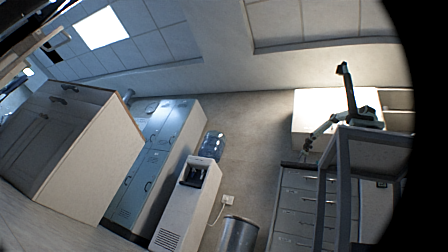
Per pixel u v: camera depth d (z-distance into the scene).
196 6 2.273
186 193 1.825
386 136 0.743
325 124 1.377
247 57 2.551
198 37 2.595
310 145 1.399
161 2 2.548
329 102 1.892
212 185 1.949
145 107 3.864
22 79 1.812
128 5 2.759
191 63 3.023
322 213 0.923
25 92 6.467
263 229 1.680
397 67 1.801
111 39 3.423
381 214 0.914
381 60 1.854
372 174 0.962
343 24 1.908
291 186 1.295
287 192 1.280
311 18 2.012
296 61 2.323
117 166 1.458
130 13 2.858
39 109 1.306
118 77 3.980
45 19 0.768
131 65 3.777
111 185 1.433
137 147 1.657
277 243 1.104
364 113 1.023
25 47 1.113
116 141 1.393
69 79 5.162
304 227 1.099
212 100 3.174
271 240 1.148
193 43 2.876
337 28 1.968
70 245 0.465
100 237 0.954
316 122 1.812
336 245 0.577
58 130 1.138
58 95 1.373
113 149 1.379
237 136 2.493
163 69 3.314
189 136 2.499
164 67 3.320
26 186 0.918
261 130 2.406
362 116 0.958
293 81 2.553
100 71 4.323
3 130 1.238
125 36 3.251
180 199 1.808
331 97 1.920
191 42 2.875
